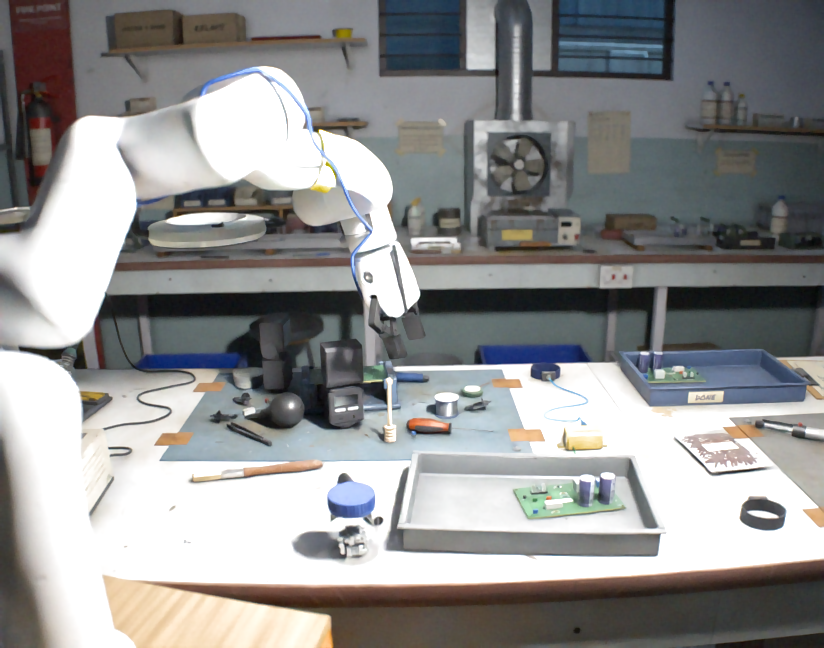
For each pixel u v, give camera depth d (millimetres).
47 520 506
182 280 2695
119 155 646
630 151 3314
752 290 3519
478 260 2685
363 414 1210
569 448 1124
